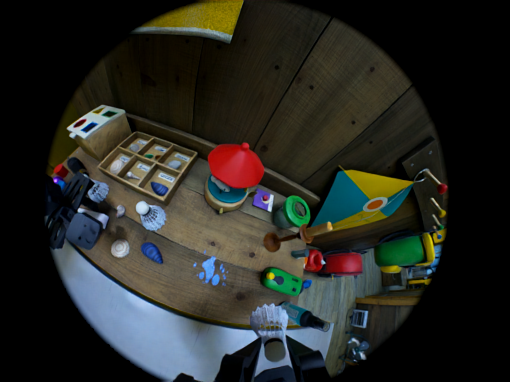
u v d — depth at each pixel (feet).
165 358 0.351
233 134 0.987
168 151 1.029
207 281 0.752
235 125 0.909
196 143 1.066
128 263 0.588
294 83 0.541
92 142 0.558
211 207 1.035
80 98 0.627
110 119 0.633
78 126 0.457
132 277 0.558
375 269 5.133
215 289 0.742
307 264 2.325
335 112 0.594
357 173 0.826
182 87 0.680
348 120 0.595
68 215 0.259
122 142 0.852
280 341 0.278
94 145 0.590
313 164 1.007
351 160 0.820
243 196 0.971
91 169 0.694
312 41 0.305
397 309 1.716
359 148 0.709
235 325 0.711
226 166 0.651
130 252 0.629
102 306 0.360
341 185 0.980
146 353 0.319
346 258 1.971
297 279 0.858
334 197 1.109
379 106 0.418
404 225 1.145
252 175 0.702
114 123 0.697
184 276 0.712
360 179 0.838
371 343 1.637
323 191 1.235
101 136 0.625
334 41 0.261
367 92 0.398
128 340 0.320
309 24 0.231
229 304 0.715
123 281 0.514
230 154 0.654
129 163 0.829
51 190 0.169
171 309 0.618
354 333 2.553
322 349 0.651
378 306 2.494
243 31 0.335
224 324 0.685
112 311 0.382
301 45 0.342
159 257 0.683
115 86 0.612
